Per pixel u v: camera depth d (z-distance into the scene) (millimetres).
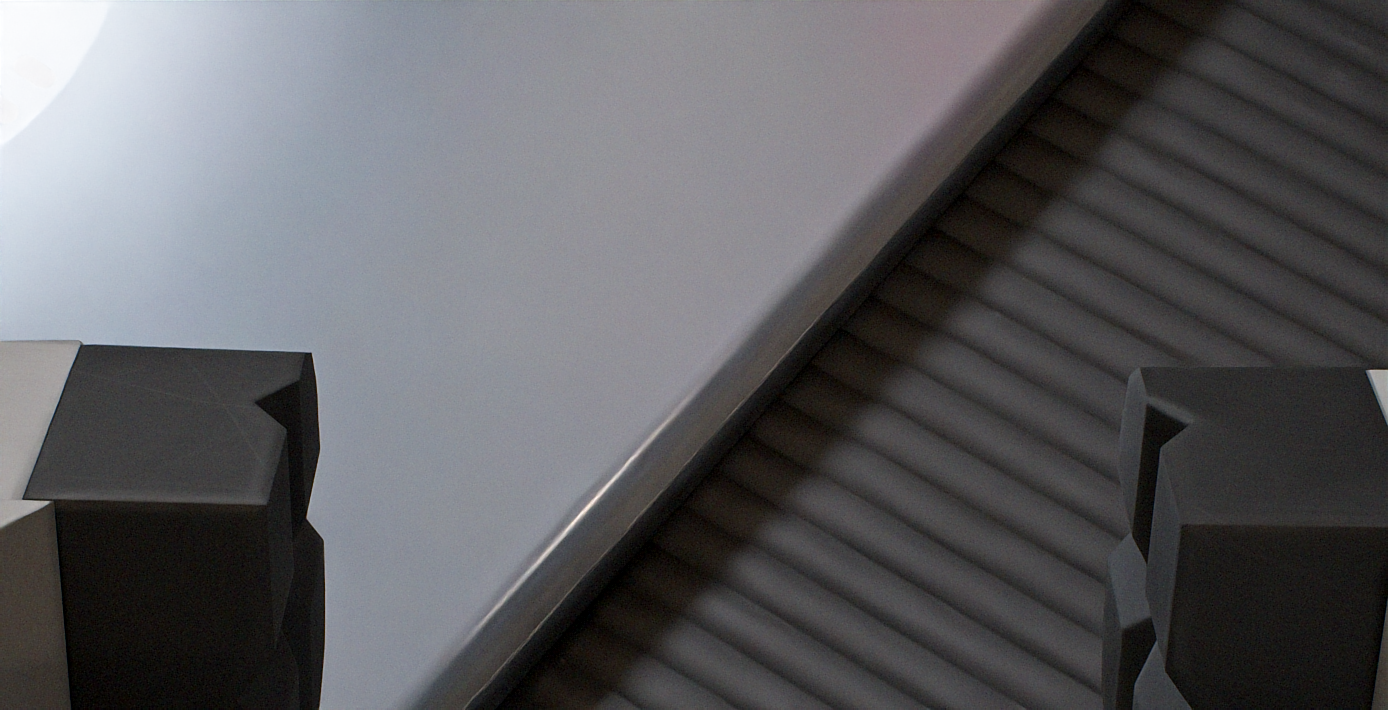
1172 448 131
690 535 244
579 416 239
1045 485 245
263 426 132
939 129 249
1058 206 256
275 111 253
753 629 241
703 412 240
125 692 130
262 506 126
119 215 249
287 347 243
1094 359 250
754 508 245
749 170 248
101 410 133
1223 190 256
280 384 135
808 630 240
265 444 130
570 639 241
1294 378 137
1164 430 135
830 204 247
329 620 233
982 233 255
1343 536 125
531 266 245
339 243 247
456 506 236
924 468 246
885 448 247
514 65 254
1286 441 131
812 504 245
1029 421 247
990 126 252
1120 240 254
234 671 130
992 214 256
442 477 238
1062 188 257
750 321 242
